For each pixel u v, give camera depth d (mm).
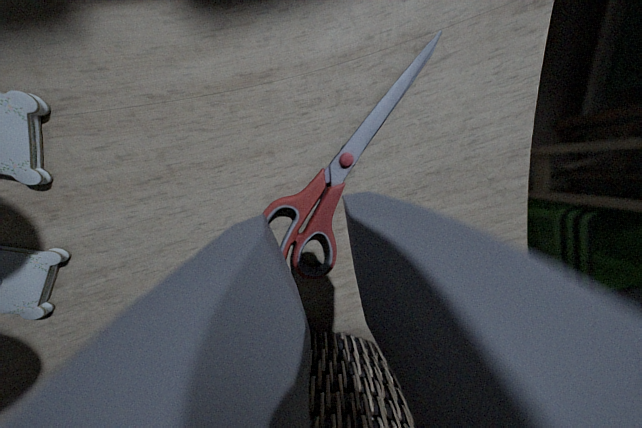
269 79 118
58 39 106
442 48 127
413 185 148
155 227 133
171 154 122
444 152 144
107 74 111
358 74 124
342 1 114
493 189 157
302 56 117
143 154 121
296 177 135
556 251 1041
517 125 146
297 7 112
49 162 118
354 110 128
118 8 105
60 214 125
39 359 146
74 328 143
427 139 140
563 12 968
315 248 152
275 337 56
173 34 109
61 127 114
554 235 1037
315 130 128
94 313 143
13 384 148
